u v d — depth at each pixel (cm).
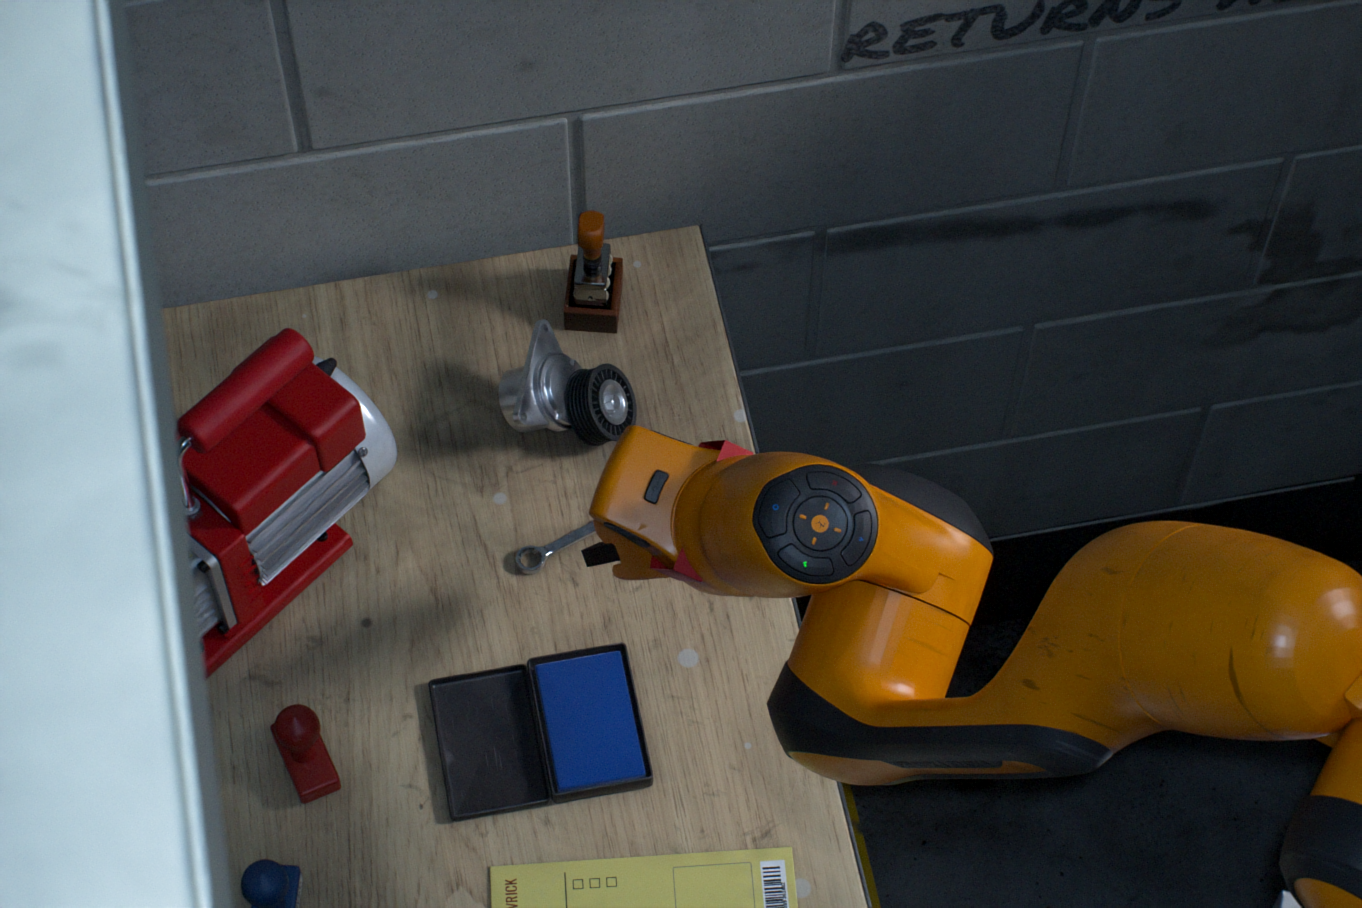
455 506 202.7
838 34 203.0
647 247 215.0
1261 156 227.9
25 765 37.6
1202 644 134.4
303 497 190.7
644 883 187.1
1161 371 255.7
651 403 207.5
